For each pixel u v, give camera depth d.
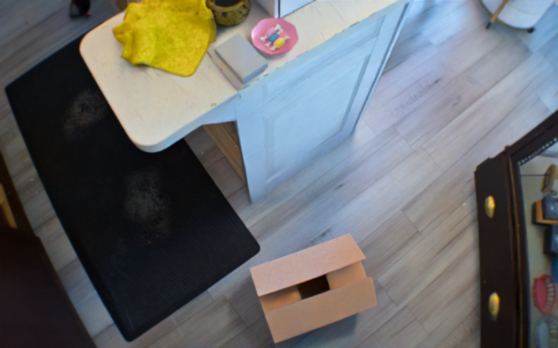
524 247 1.331
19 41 2.105
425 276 1.697
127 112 0.736
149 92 0.751
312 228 1.763
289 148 1.469
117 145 1.873
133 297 1.637
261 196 1.782
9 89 1.983
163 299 1.639
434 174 1.861
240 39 0.760
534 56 2.141
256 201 1.798
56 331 1.264
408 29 2.158
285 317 1.296
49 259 1.582
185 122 0.730
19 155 1.852
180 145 1.879
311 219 1.777
